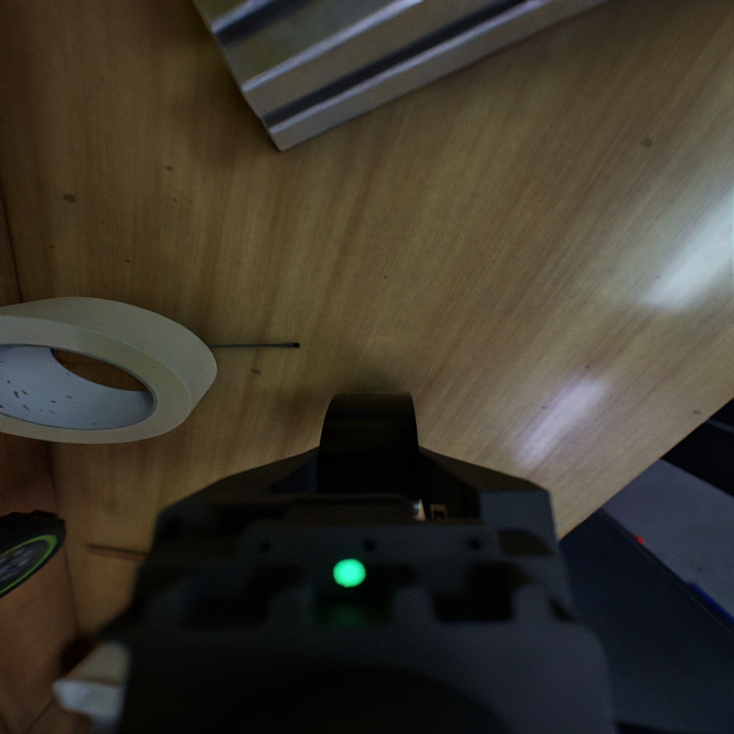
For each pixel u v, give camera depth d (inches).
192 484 9.78
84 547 11.83
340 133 5.18
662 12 4.29
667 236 5.60
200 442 8.87
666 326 6.38
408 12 3.52
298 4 3.64
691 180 5.18
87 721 22.57
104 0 4.60
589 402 7.38
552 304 6.32
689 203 5.34
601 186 5.30
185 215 5.96
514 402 7.52
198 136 5.33
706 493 51.74
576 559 28.27
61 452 9.46
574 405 7.45
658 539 58.11
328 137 5.22
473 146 5.15
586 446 8.02
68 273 6.68
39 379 5.92
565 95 4.77
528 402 7.49
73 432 5.84
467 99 4.87
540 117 4.91
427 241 5.90
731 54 4.44
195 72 4.93
